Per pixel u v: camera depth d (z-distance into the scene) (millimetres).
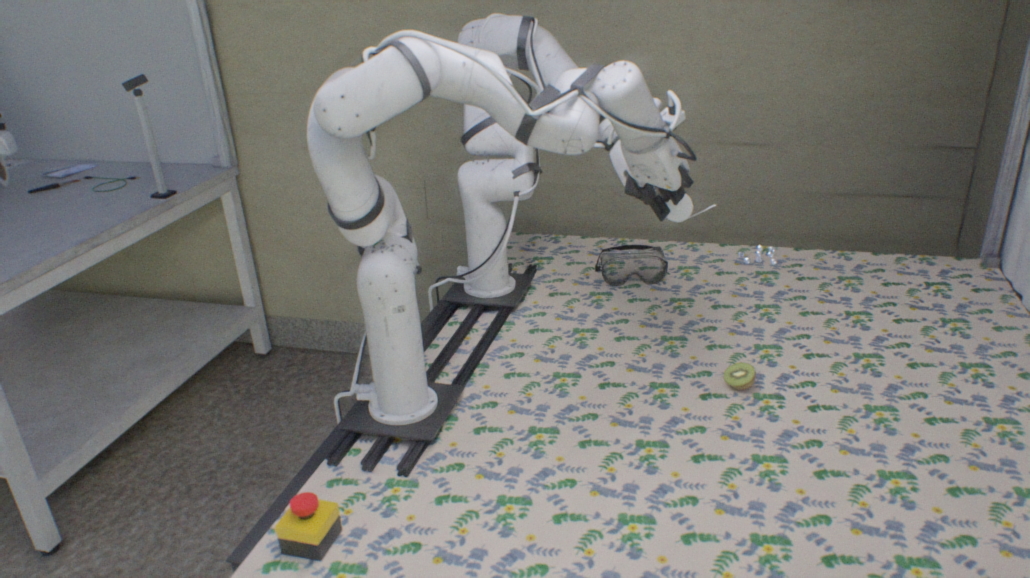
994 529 1121
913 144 2304
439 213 2825
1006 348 1568
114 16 2785
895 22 2183
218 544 2235
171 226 3182
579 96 1180
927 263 1955
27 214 2500
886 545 1104
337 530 1170
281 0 2636
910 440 1316
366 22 2594
